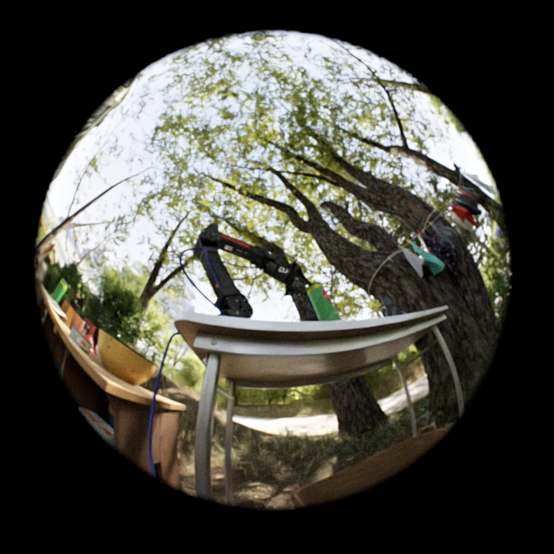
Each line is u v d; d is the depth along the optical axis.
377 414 0.653
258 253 0.585
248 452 0.435
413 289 0.713
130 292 1.563
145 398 0.142
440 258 0.768
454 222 3.138
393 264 0.957
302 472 0.215
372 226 1.598
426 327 0.238
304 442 0.602
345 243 1.782
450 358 0.170
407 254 0.845
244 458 0.358
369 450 0.252
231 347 0.185
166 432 0.140
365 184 2.369
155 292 4.165
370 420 0.622
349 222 2.151
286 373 0.361
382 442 0.271
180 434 0.405
